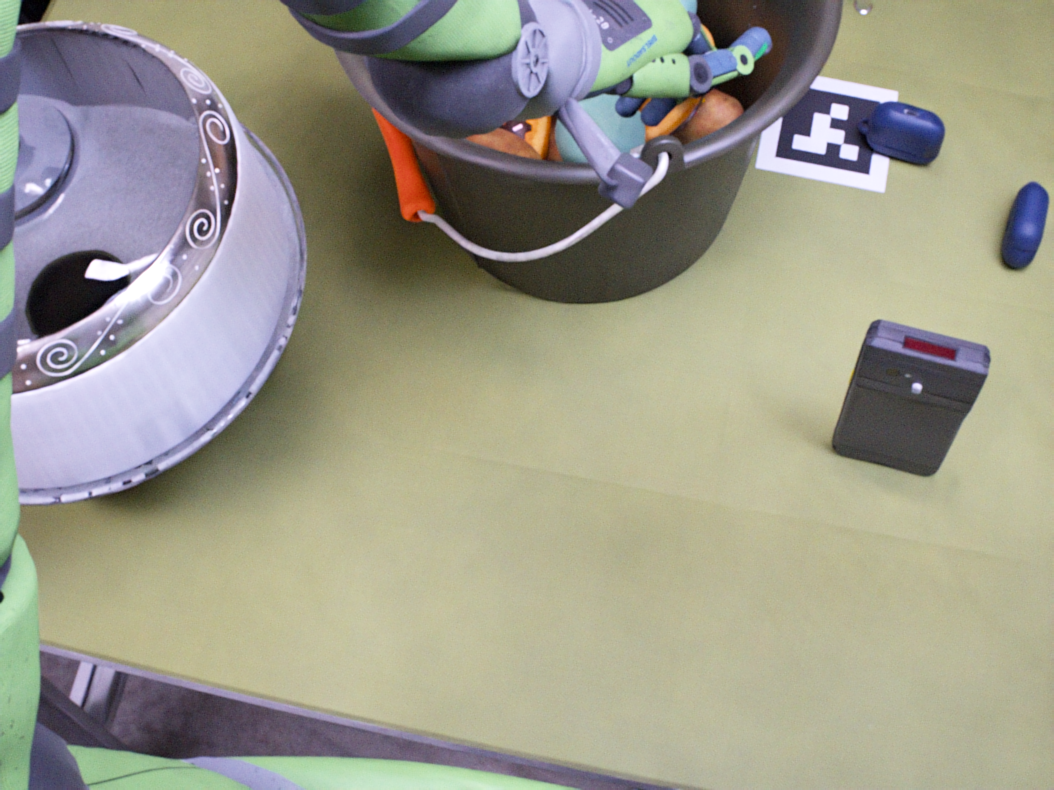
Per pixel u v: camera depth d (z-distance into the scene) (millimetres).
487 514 1021
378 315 1090
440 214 1126
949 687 957
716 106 1059
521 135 1041
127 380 841
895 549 999
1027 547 996
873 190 1123
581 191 914
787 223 1112
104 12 1229
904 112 1093
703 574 997
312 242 1119
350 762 669
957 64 1173
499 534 1015
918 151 1109
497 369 1068
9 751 423
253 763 669
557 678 970
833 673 964
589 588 996
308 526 1022
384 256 1112
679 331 1076
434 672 975
